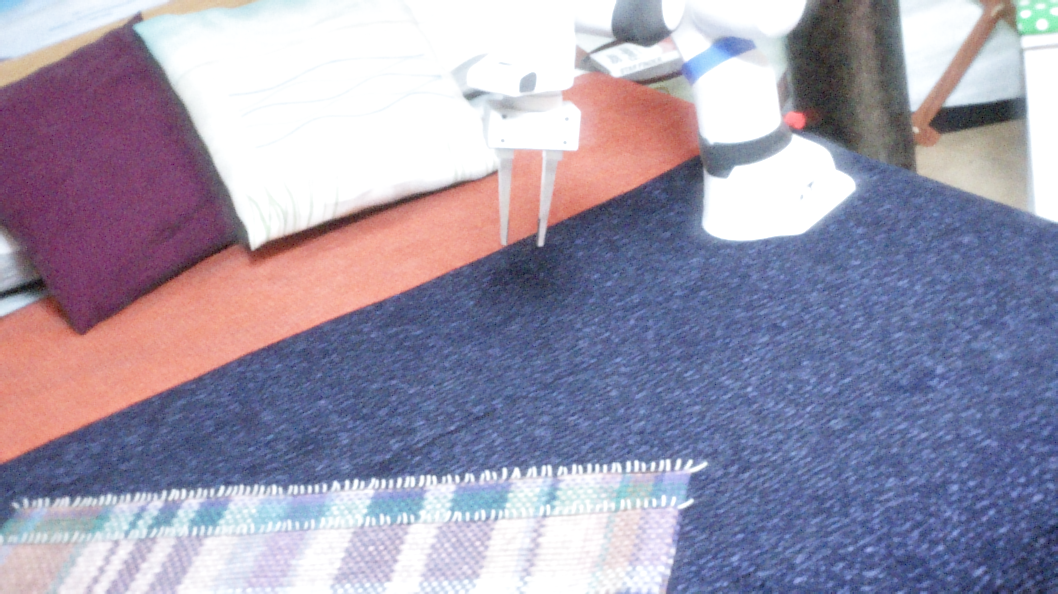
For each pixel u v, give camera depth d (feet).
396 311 8.231
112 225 8.825
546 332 7.816
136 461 7.520
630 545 6.256
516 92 6.553
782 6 7.580
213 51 9.134
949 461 6.436
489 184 9.444
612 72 11.862
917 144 13.627
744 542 6.231
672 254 8.232
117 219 8.838
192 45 9.131
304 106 9.105
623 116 9.824
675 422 6.988
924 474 6.394
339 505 6.880
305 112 9.088
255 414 7.675
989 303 7.317
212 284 8.950
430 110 9.387
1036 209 11.612
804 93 12.127
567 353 7.620
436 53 10.111
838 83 11.938
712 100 7.995
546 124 6.778
